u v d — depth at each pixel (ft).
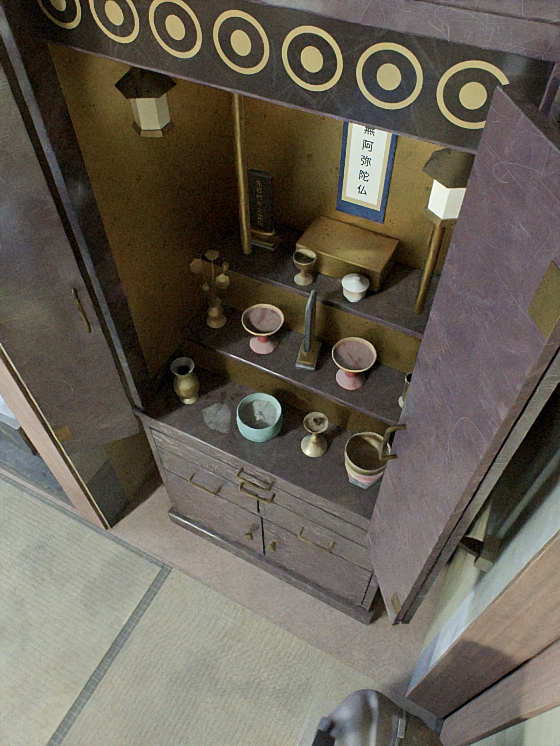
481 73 1.687
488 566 3.402
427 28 1.544
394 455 2.742
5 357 3.835
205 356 4.523
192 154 3.737
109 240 3.306
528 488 3.244
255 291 4.335
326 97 1.967
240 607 5.548
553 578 2.470
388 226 4.072
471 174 1.618
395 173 3.749
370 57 1.804
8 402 4.418
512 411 1.648
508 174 1.442
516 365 1.556
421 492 2.490
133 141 3.182
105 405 3.895
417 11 1.527
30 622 5.480
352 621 5.465
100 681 5.167
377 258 3.983
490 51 1.636
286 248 4.356
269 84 2.035
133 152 3.215
